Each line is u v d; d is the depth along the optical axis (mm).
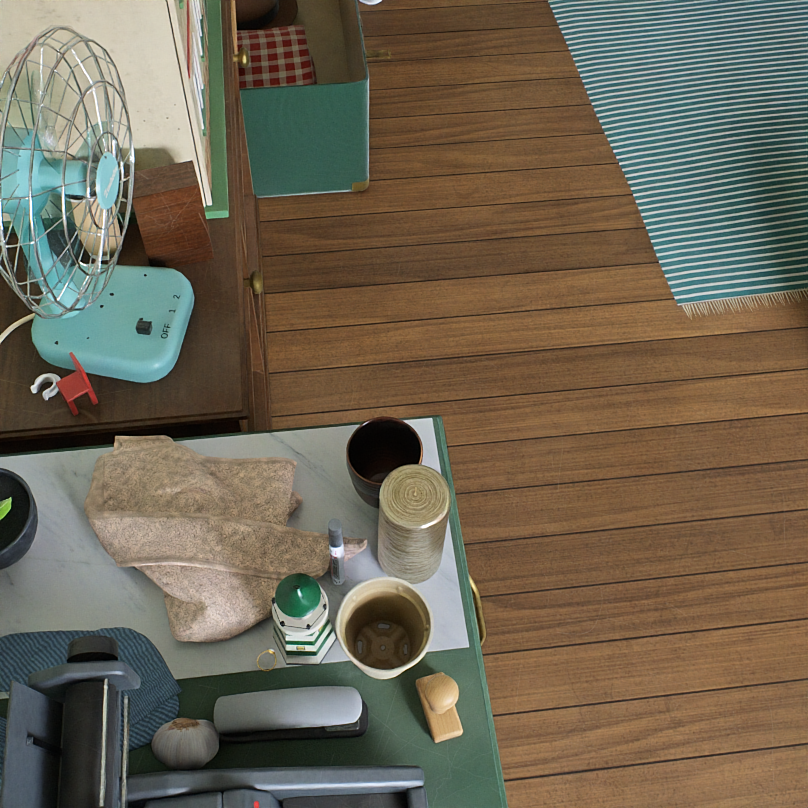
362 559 1073
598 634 1815
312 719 925
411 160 2466
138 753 960
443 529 977
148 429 1223
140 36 1118
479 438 2035
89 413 1190
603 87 2622
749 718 1738
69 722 787
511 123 2546
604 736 1716
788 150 2507
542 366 2136
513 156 2481
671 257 2307
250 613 1009
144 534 1035
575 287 2257
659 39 2734
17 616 1030
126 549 1032
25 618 1029
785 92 2627
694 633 1820
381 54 2224
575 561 1892
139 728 969
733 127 2549
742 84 2640
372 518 1100
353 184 2362
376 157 2469
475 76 2642
